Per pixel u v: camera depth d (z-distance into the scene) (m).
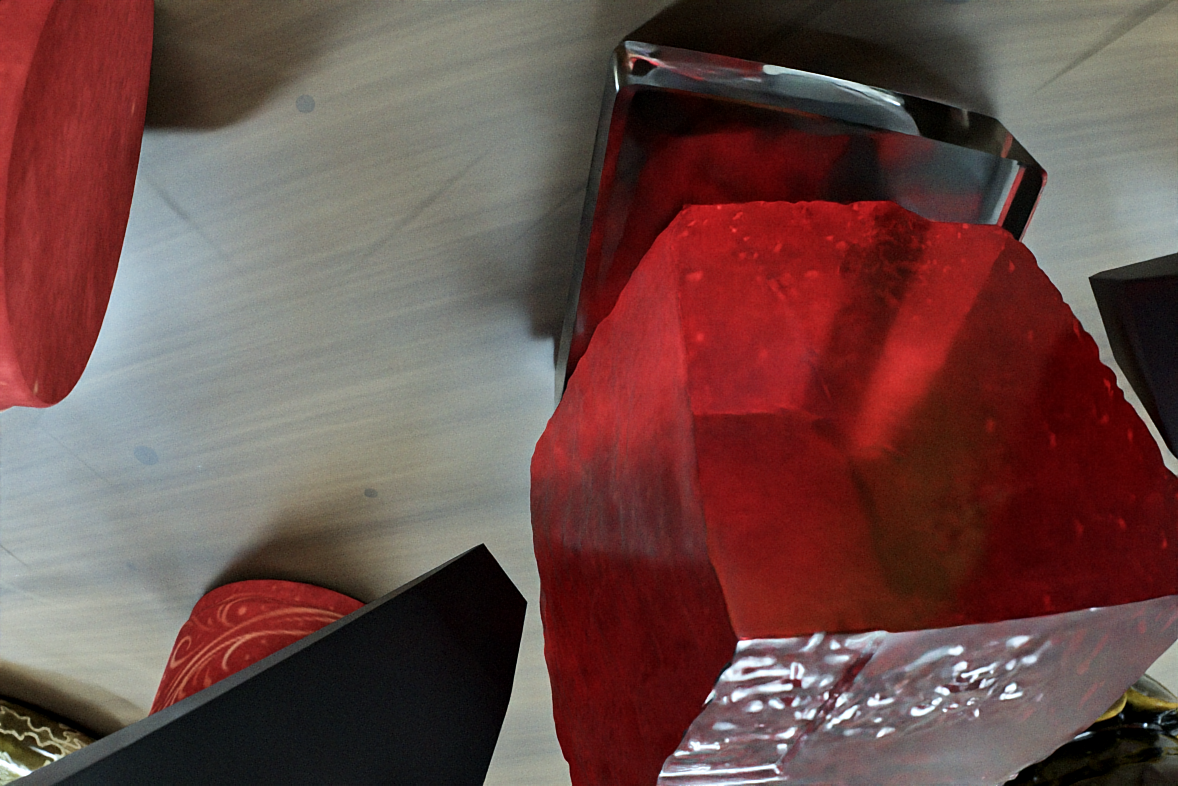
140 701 0.190
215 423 0.130
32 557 0.153
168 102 0.096
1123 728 0.126
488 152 0.104
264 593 0.151
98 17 0.065
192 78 0.094
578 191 0.107
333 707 0.078
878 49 0.095
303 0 0.090
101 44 0.068
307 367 0.124
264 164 0.103
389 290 0.116
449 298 0.117
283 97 0.097
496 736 0.094
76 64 0.062
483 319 0.119
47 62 0.055
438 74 0.097
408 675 0.087
